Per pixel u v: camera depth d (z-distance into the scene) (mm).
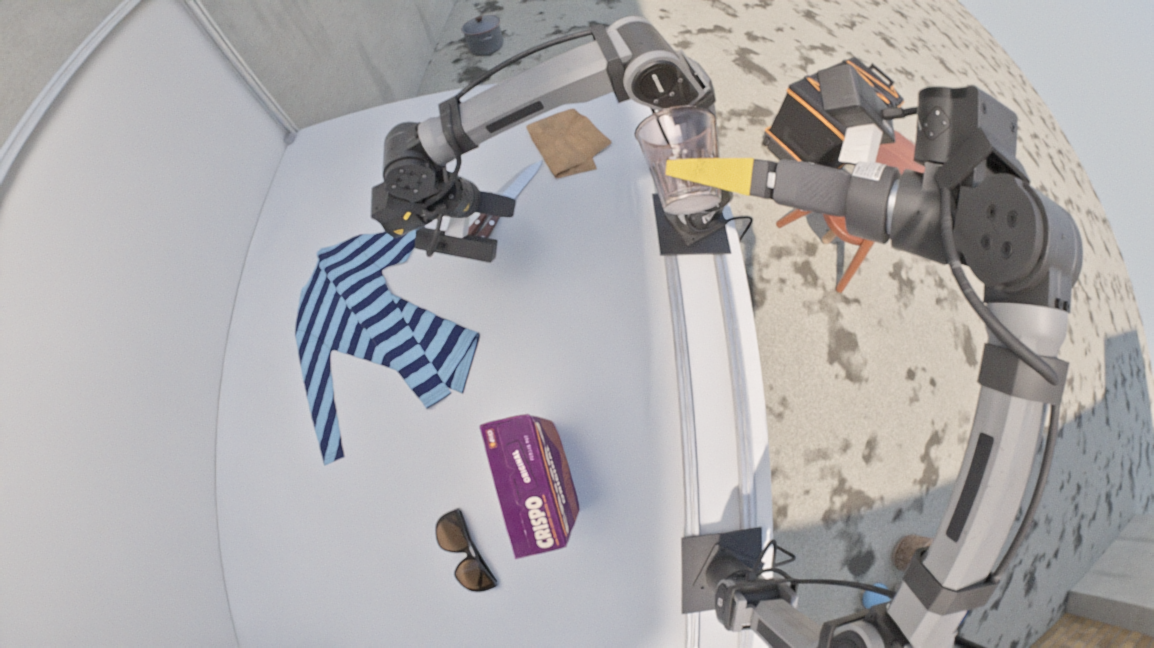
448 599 529
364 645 493
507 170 784
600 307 676
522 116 344
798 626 253
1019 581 842
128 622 200
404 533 569
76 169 229
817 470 1273
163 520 406
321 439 623
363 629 505
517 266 711
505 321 678
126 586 238
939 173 153
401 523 574
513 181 767
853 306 1467
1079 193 1655
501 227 739
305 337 691
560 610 519
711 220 674
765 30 2125
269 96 749
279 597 516
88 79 191
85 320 291
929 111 152
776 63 1989
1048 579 754
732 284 676
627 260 702
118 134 313
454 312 689
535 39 2136
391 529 571
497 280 704
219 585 495
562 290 690
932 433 1253
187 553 440
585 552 550
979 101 110
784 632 254
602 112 825
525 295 692
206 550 500
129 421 382
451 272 715
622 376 637
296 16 894
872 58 2060
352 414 639
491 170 787
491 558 553
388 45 1607
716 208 577
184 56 424
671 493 572
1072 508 867
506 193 752
